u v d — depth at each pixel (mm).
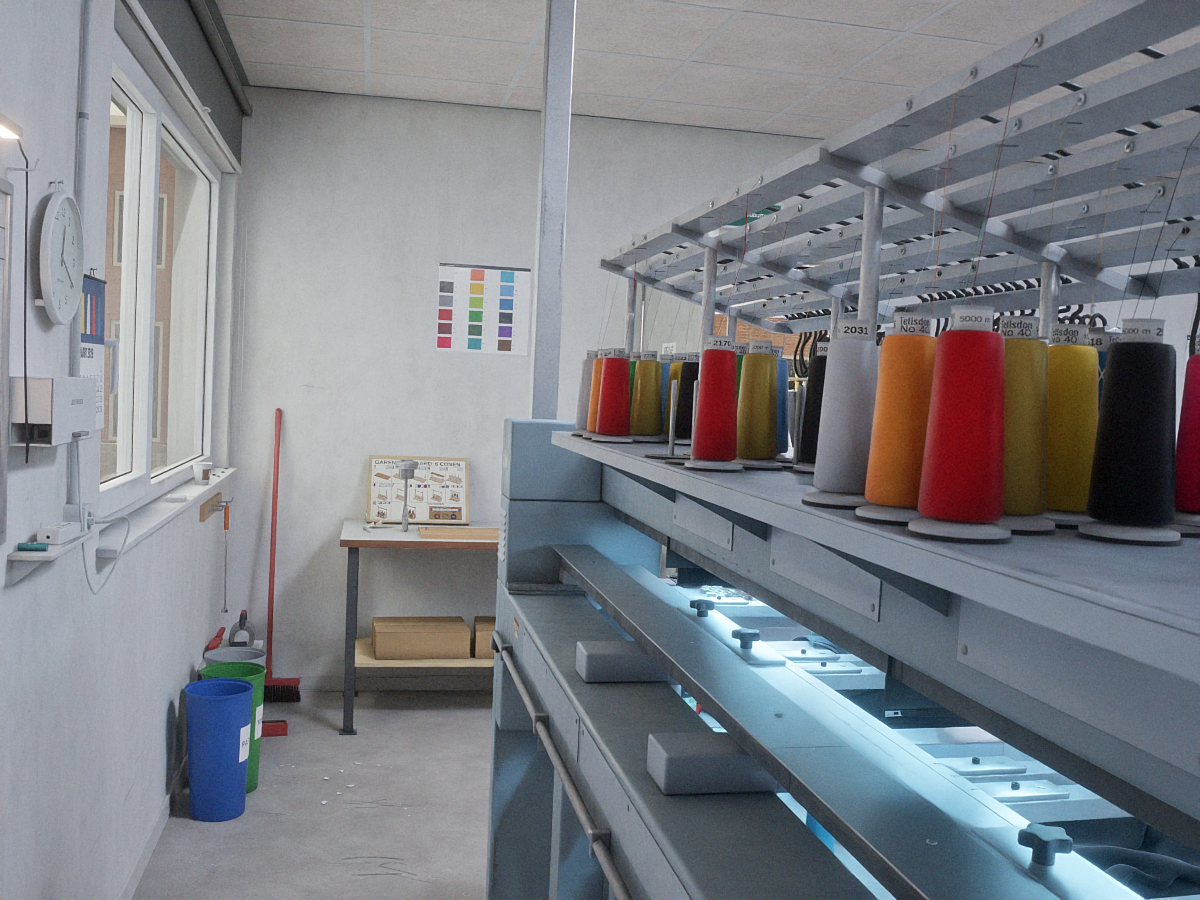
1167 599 431
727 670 1338
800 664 1453
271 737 4338
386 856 3303
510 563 2334
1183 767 655
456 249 5028
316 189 4887
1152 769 684
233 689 3642
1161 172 706
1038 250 927
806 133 5226
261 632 4962
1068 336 680
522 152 5060
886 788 950
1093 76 4058
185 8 3257
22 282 1914
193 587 3979
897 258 1129
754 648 1508
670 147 5197
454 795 3828
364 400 4989
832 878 990
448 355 5052
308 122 4861
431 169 4982
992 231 918
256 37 4078
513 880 2473
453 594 5126
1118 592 443
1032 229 896
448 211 5010
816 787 946
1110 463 616
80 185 2218
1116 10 534
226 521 4461
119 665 2792
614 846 1264
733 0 3485
